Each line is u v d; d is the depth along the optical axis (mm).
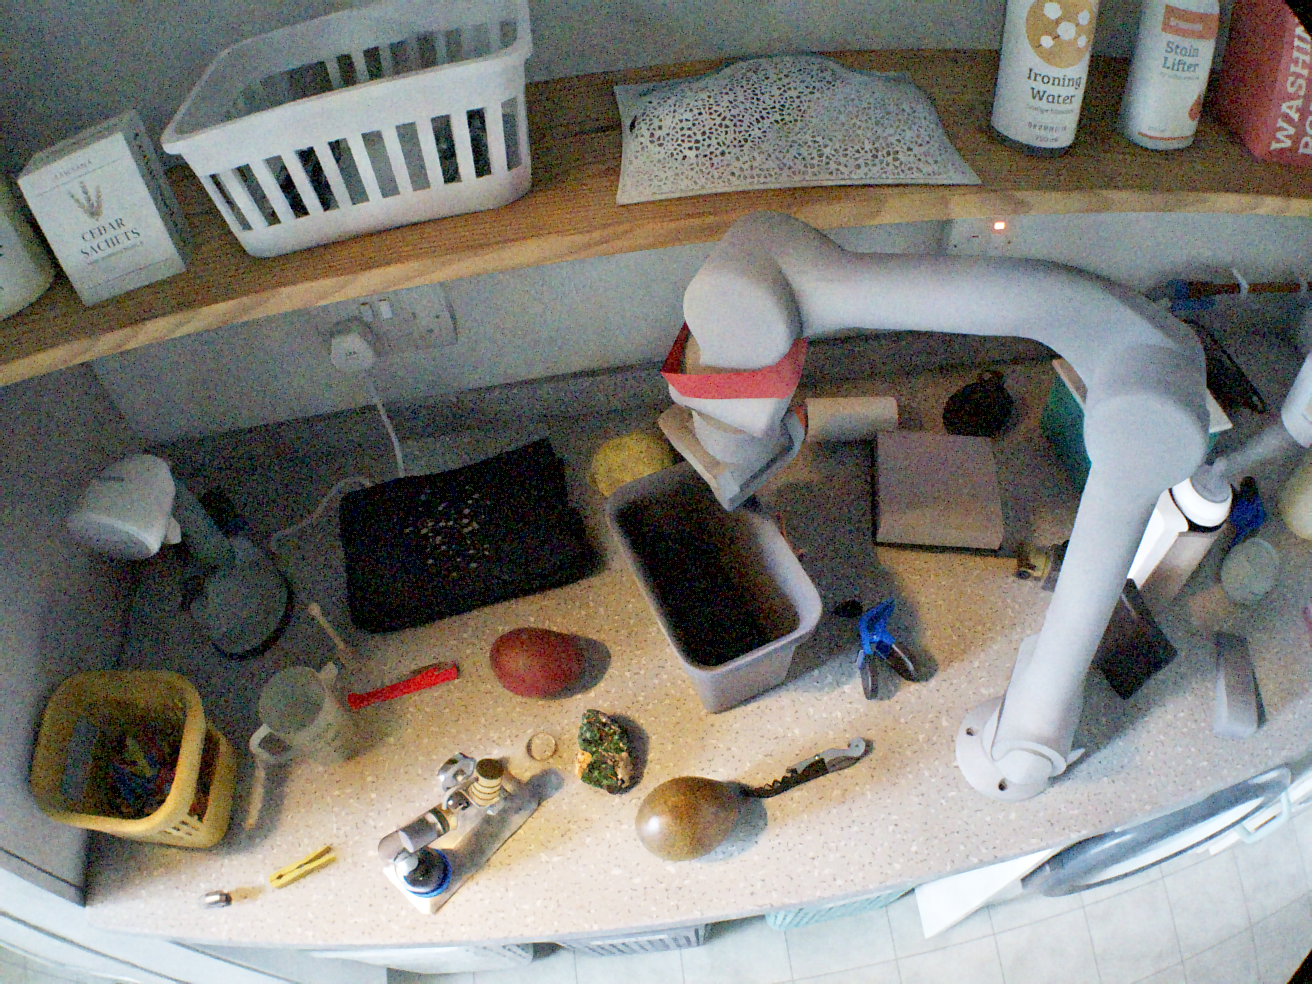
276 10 609
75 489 827
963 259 389
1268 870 1324
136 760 739
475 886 697
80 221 510
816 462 959
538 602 876
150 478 663
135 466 665
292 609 886
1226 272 957
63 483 804
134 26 582
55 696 698
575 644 792
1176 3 472
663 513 810
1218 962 1232
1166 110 547
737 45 699
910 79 651
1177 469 366
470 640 854
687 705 791
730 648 820
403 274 547
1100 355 390
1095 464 395
